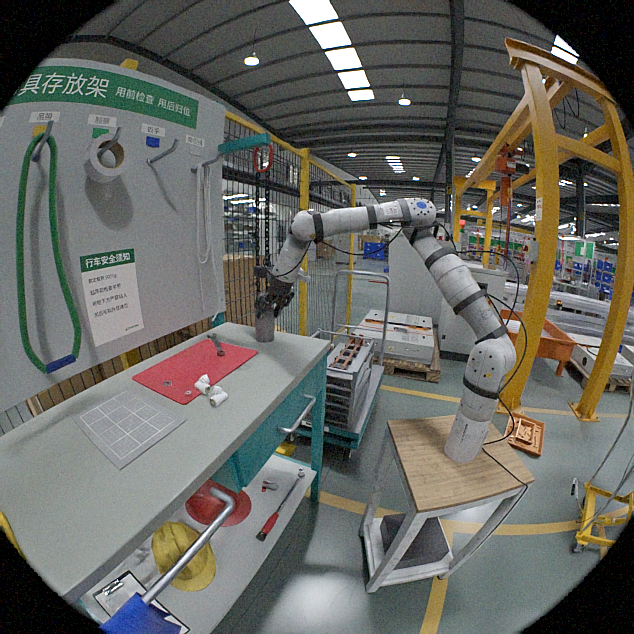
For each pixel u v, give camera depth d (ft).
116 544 0.660
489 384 1.578
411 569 2.190
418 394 6.915
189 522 2.515
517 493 1.514
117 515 0.807
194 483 1.137
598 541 1.194
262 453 1.841
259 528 2.591
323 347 2.805
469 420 1.734
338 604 2.079
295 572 2.568
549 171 3.894
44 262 1.282
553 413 5.301
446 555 2.281
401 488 4.001
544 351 7.163
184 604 1.429
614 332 3.968
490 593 1.712
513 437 4.762
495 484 1.539
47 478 0.815
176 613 1.283
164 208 2.282
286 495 3.124
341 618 1.865
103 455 1.138
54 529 0.554
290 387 2.130
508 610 1.256
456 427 1.857
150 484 1.042
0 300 0.957
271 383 2.098
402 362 7.832
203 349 2.633
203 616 1.346
